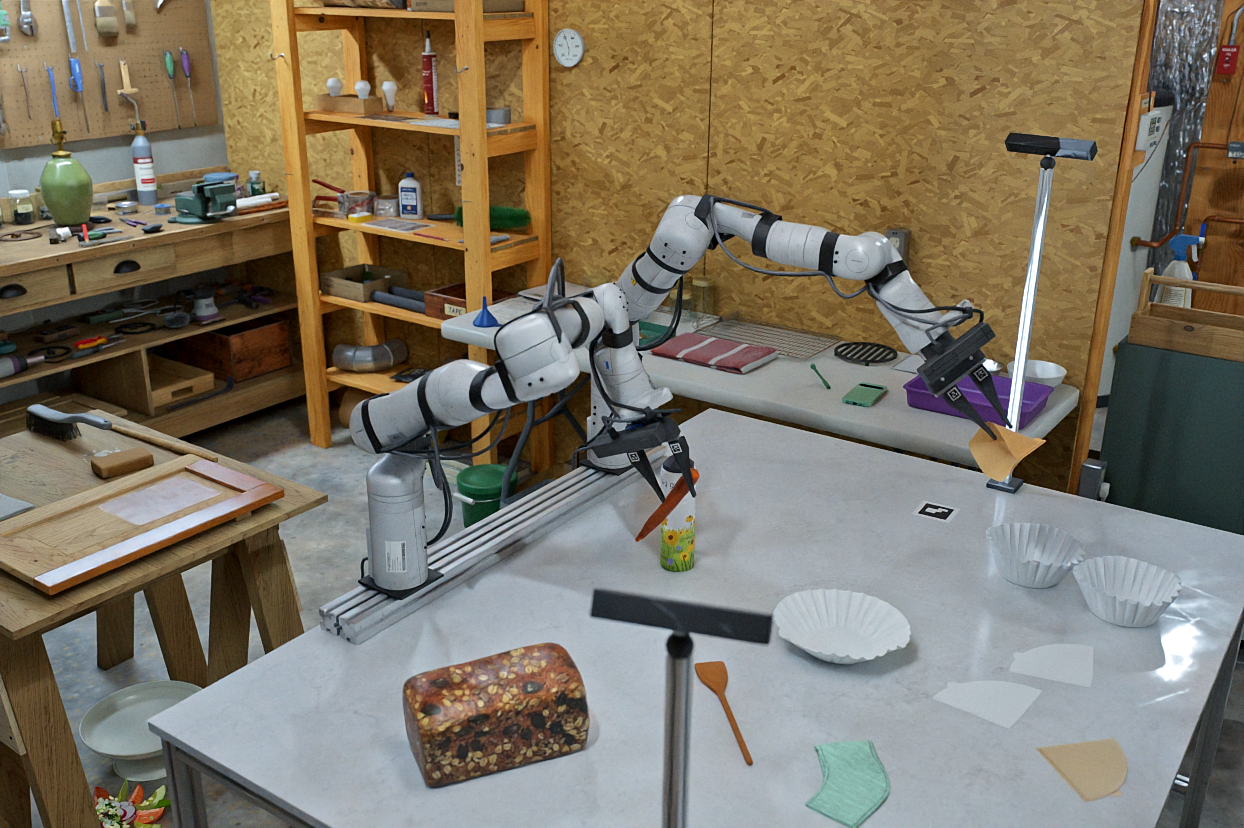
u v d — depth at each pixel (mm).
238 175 4814
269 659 1857
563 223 4118
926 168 3293
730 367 3290
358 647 1891
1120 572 2058
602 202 3991
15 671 2223
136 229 4278
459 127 3782
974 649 1893
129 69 4642
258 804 1609
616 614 1109
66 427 2865
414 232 4157
